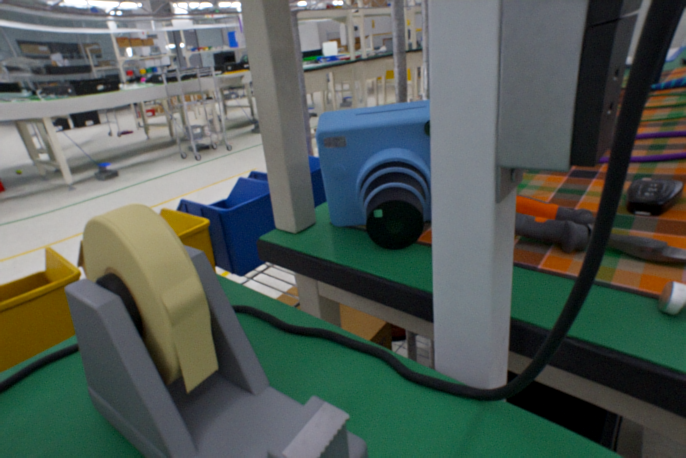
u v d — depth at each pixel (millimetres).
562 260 359
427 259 392
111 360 202
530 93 190
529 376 195
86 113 7334
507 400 967
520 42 186
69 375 304
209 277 231
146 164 5110
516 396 974
